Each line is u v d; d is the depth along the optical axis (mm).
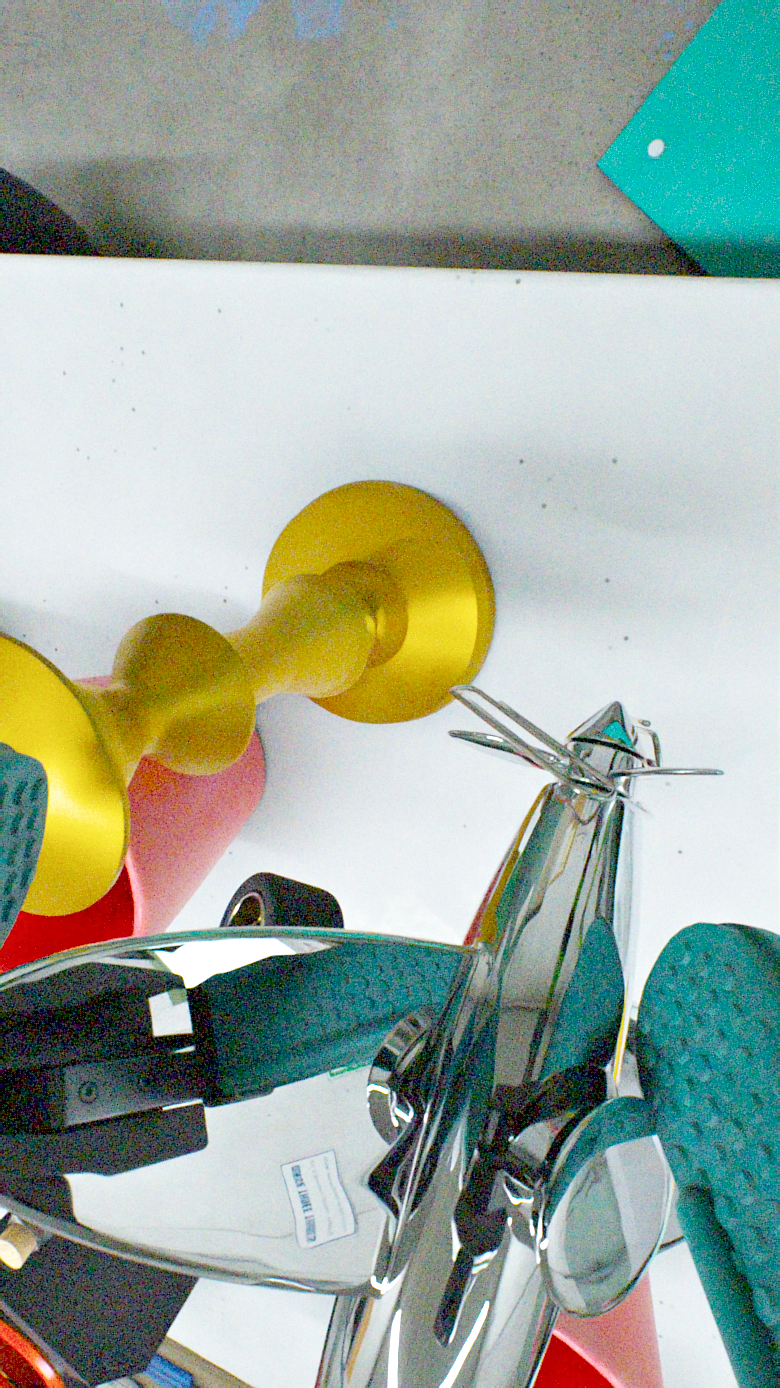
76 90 1077
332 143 969
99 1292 336
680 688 223
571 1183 79
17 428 287
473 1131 89
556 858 101
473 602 226
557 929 96
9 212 806
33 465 289
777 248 819
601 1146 82
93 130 1086
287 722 281
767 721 217
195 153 1040
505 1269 85
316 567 239
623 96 840
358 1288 86
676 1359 309
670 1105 86
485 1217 86
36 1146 67
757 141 798
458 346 217
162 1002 74
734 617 212
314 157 983
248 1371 441
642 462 208
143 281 248
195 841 229
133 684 136
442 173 932
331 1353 92
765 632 210
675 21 803
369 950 89
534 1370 88
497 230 929
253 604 271
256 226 1040
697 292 191
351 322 226
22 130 1128
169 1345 1696
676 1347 306
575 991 94
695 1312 297
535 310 206
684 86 806
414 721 261
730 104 797
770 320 187
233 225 1051
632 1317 209
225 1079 78
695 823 234
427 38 894
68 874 110
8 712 103
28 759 76
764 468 198
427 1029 93
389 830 279
